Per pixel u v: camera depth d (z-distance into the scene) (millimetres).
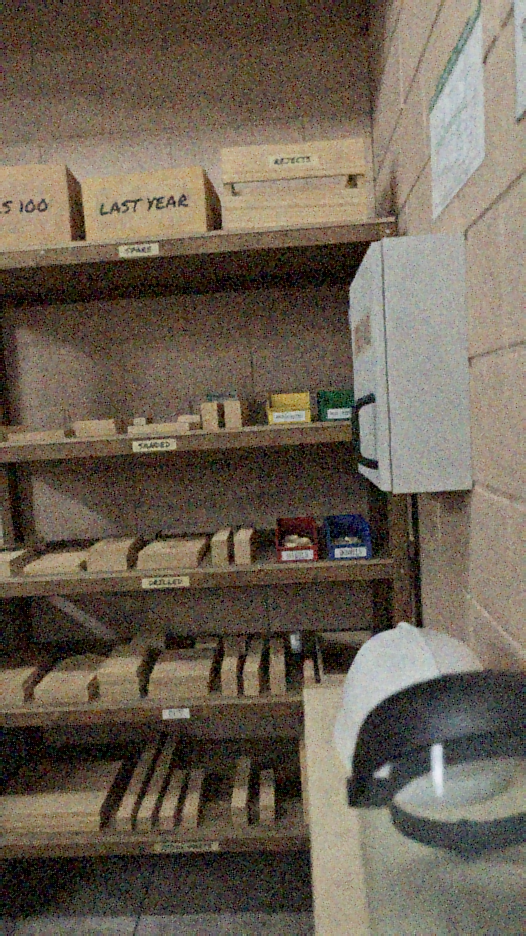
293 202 1421
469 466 999
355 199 1419
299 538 1569
